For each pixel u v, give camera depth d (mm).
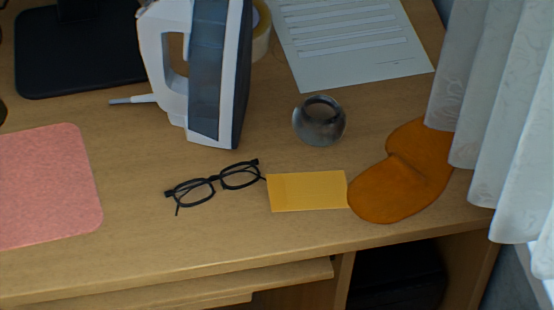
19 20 1690
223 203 1509
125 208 1494
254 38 1642
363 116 1622
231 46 1431
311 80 1660
